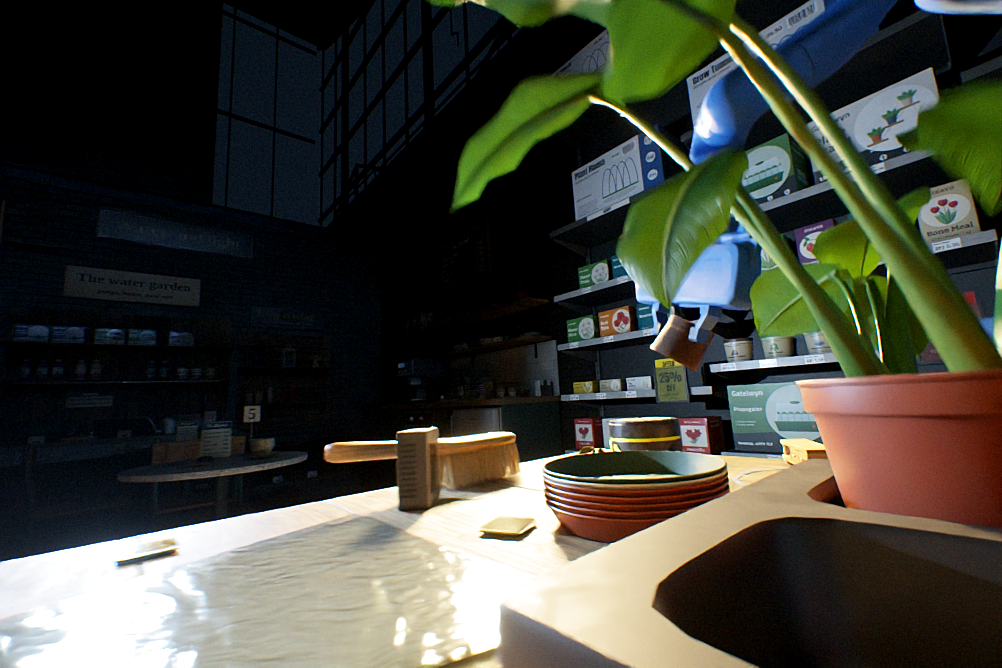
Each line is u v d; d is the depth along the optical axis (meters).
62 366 3.752
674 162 2.379
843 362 0.233
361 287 5.799
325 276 5.507
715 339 2.407
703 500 0.320
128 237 4.283
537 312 3.582
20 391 3.657
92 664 0.201
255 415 1.906
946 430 0.180
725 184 0.197
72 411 3.839
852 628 0.173
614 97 0.185
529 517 0.415
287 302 5.164
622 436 0.710
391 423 4.179
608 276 2.568
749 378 2.252
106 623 0.241
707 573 0.152
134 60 4.671
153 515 1.978
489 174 0.372
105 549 0.391
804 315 0.367
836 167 0.210
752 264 0.478
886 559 0.172
